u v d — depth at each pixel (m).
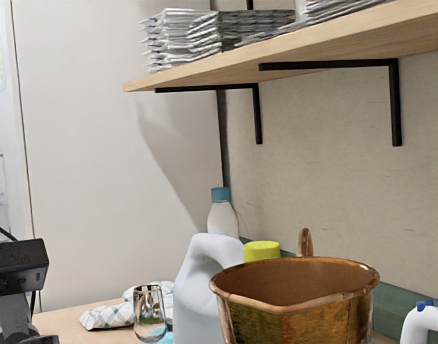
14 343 0.575
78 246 1.527
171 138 1.615
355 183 1.194
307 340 0.420
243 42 1.055
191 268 0.752
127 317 1.280
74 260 1.524
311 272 0.533
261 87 1.496
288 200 1.432
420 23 0.620
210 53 1.170
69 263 1.520
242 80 1.363
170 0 1.598
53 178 1.495
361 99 1.152
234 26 1.136
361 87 1.149
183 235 1.640
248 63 0.939
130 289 1.428
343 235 1.247
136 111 1.573
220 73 1.104
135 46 1.565
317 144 1.300
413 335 0.875
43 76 1.476
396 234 1.100
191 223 1.648
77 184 1.520
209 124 1.657
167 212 1.619
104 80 1.536
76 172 1.517
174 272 1.634
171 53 1.357
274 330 0.418
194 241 0.753
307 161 1.342
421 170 1.027
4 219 1.955
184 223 1.640
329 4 0.784
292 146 1.392
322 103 1.269
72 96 1.506
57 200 1.501
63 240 1.511
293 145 1.388
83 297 1.537
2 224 2.043
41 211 1.487
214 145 1.666
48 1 1.473
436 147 0.991
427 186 1.018
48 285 1.501
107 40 1.535
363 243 1.190
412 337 0.877
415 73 1.018
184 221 1.640
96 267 1.548
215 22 1.150
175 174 1.624
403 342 0.889
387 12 0.617
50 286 1.503
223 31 1.133
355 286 0.504
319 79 1.270
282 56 0.865
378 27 0.633
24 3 1.451
